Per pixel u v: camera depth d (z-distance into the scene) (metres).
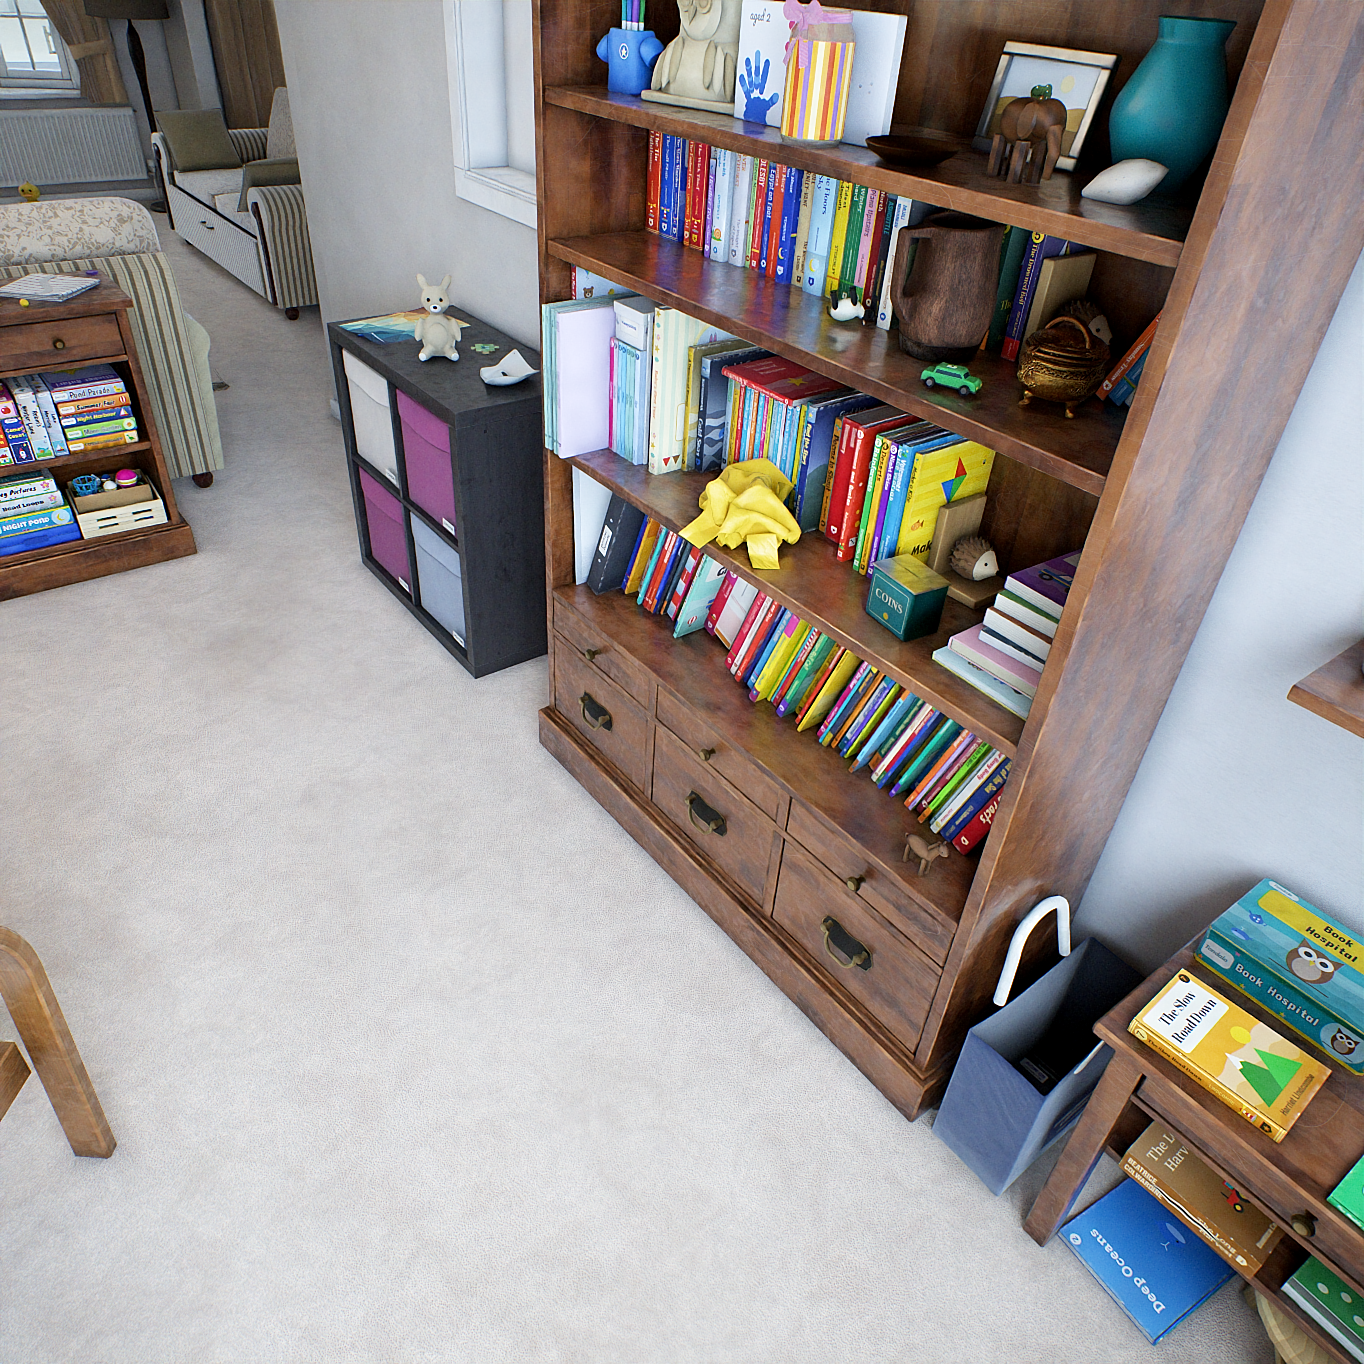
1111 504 1.117
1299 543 1.336
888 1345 1.509
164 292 3.167
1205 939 1.410
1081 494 1.542
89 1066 1.798
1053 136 1.134
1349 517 1.278
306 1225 1.600
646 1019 1.942
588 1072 1.844
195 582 3.115
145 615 2.954
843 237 1.581
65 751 2.462
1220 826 1.565
